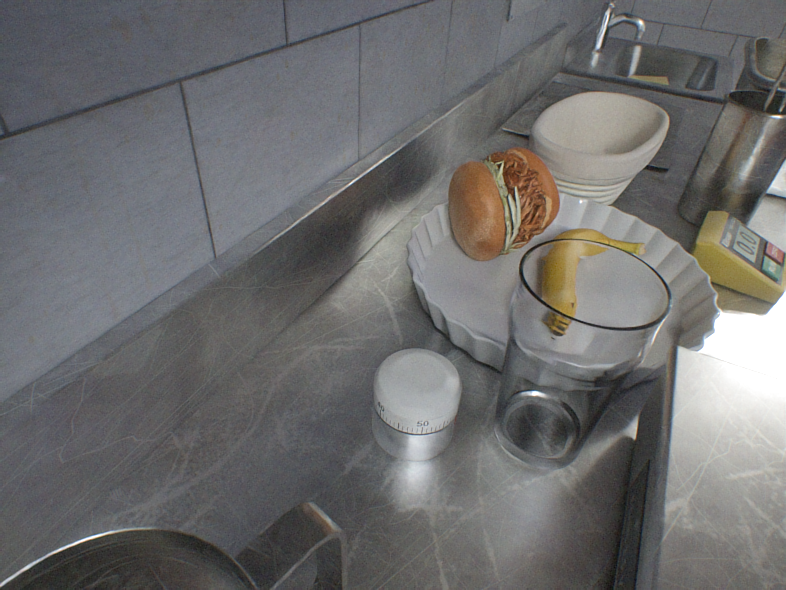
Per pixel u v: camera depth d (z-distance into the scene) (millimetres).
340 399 410
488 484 360
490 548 326
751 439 307
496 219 491
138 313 328
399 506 344
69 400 284
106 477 330
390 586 305
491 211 488
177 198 332
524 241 529
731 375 347
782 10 1427
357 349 454
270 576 184
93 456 314
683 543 255
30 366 281
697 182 642
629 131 747
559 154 592
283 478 355
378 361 445
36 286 269
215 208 366
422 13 541
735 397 332
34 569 176
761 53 876
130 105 281
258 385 417
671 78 1461
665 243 558
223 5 313
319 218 454
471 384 431
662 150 835
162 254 337
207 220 365
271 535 195
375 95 512
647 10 1571
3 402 274
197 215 353
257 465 361
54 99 245
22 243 255
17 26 221
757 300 545
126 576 202
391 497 348
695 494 277
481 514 343
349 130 491
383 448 373
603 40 1327
